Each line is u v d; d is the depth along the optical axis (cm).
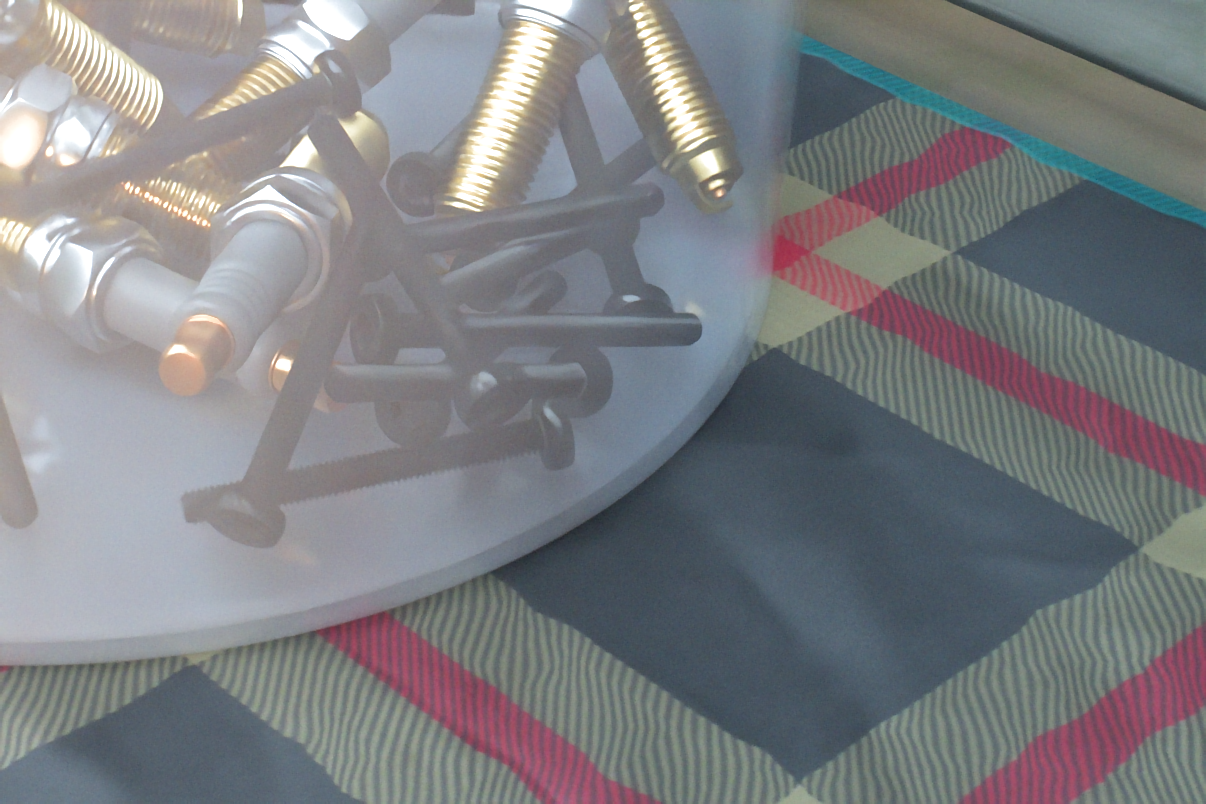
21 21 36.0
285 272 32.6
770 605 32.3
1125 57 43.9
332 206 33.8
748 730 30.5
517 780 29.8
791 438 35.0
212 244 33.6
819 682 31.1
